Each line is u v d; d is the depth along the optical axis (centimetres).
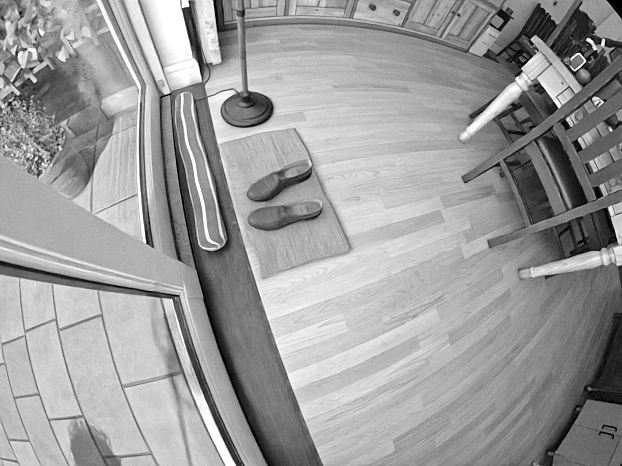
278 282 78.8
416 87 111.9
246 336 73.8
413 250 87.8
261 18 102.2
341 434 71.3
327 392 73.9
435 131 104.7
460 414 77.5
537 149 57.7
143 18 46.0
